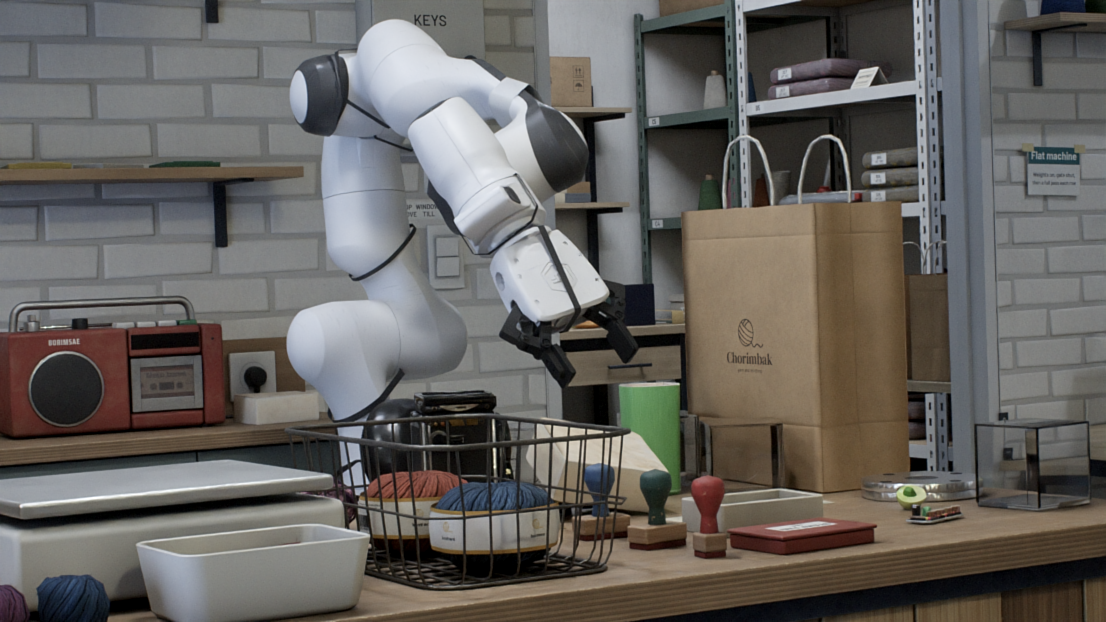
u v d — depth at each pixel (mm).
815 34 7792
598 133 7958
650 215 8077
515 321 2264
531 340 2255
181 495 1622
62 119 3530
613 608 1640
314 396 3476
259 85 3703
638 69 8013
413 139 2361
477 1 3827
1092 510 1985
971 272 4569
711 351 2369
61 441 3228
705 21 7767
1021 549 1847
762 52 8080
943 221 7231
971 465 4582
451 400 1979
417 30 2654
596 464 1910
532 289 2268
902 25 7366
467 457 1979
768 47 8045
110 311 3574
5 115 3479
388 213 2800
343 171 2798
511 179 2318
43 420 3293
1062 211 4645
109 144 3567
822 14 7617
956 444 4638
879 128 7501
